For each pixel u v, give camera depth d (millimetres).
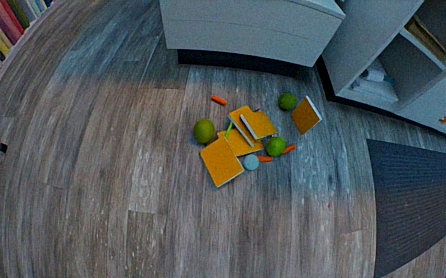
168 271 412
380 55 621
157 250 430
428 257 451
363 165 589
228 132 537
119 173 492
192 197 494
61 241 383
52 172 455
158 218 463
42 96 550
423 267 432
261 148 546
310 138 601
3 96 521
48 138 493
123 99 580
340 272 442
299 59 567
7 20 418
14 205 375
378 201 539
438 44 226
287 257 456
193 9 413
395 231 492
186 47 550
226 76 655
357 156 600
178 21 450
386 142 646
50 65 615
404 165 609
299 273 439
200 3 395
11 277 252
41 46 667
